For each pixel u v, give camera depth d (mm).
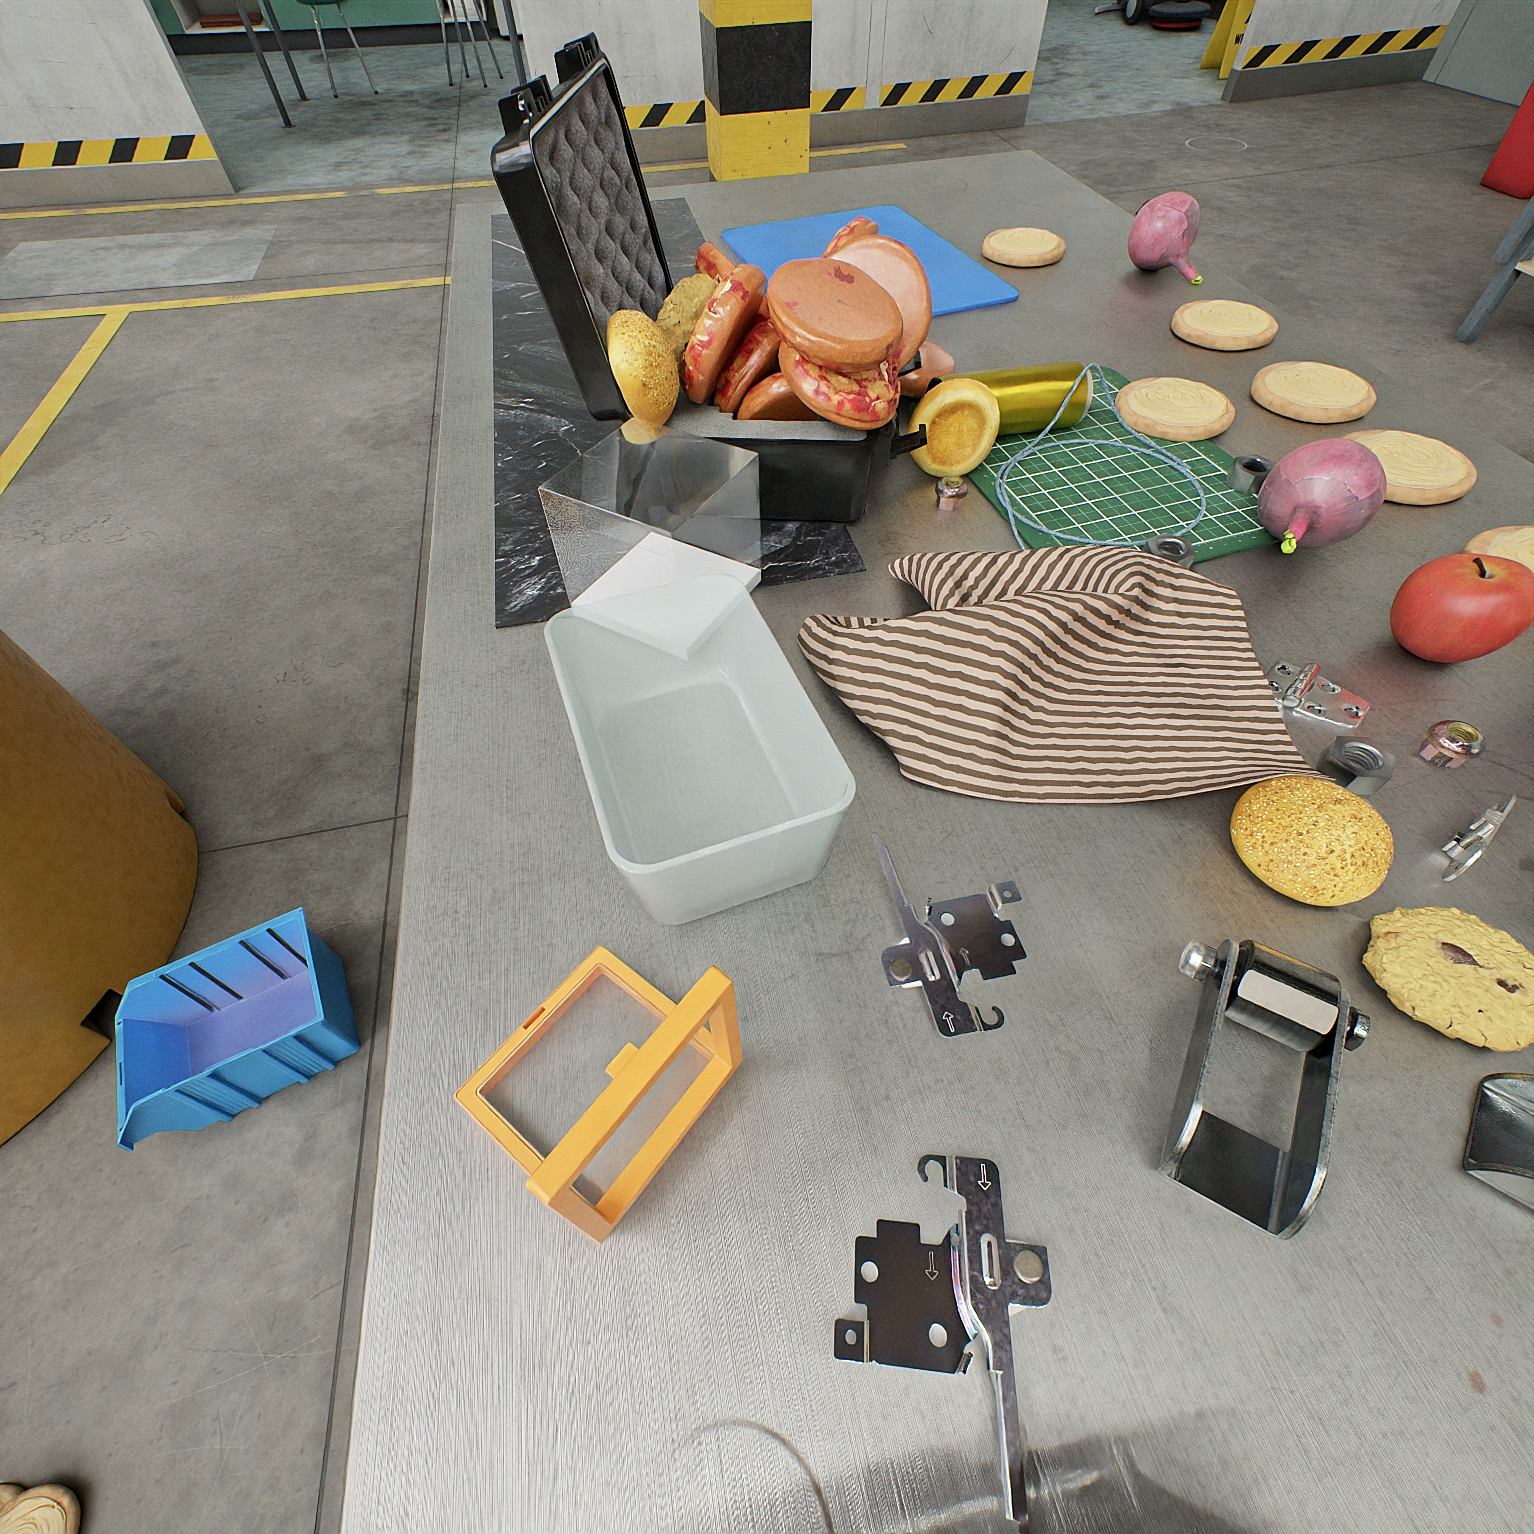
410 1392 283
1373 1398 277
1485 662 502
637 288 609
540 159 466
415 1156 332
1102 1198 316
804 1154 328
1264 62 4571
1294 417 694
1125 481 638
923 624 454
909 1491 264
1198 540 585
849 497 590
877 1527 259
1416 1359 284
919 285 571
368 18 6139
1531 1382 280
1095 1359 285
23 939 1103
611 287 555
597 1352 289
